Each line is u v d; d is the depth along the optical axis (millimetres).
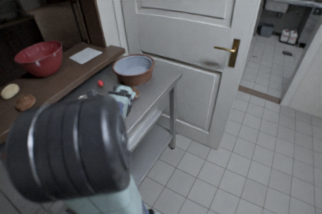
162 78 1103
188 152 1710
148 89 1028
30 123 135
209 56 1137
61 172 128
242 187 1427
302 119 1957
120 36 1350
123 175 149
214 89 1295
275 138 1780
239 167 1567
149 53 1399
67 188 133
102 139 133
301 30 3275
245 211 1281
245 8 845
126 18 1276
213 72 1210
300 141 1732
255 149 1697
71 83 960
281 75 2638
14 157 123
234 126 1923
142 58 1150
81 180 132
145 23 1223
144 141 1530
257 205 1308
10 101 862
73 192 138
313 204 1274
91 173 132
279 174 1486
